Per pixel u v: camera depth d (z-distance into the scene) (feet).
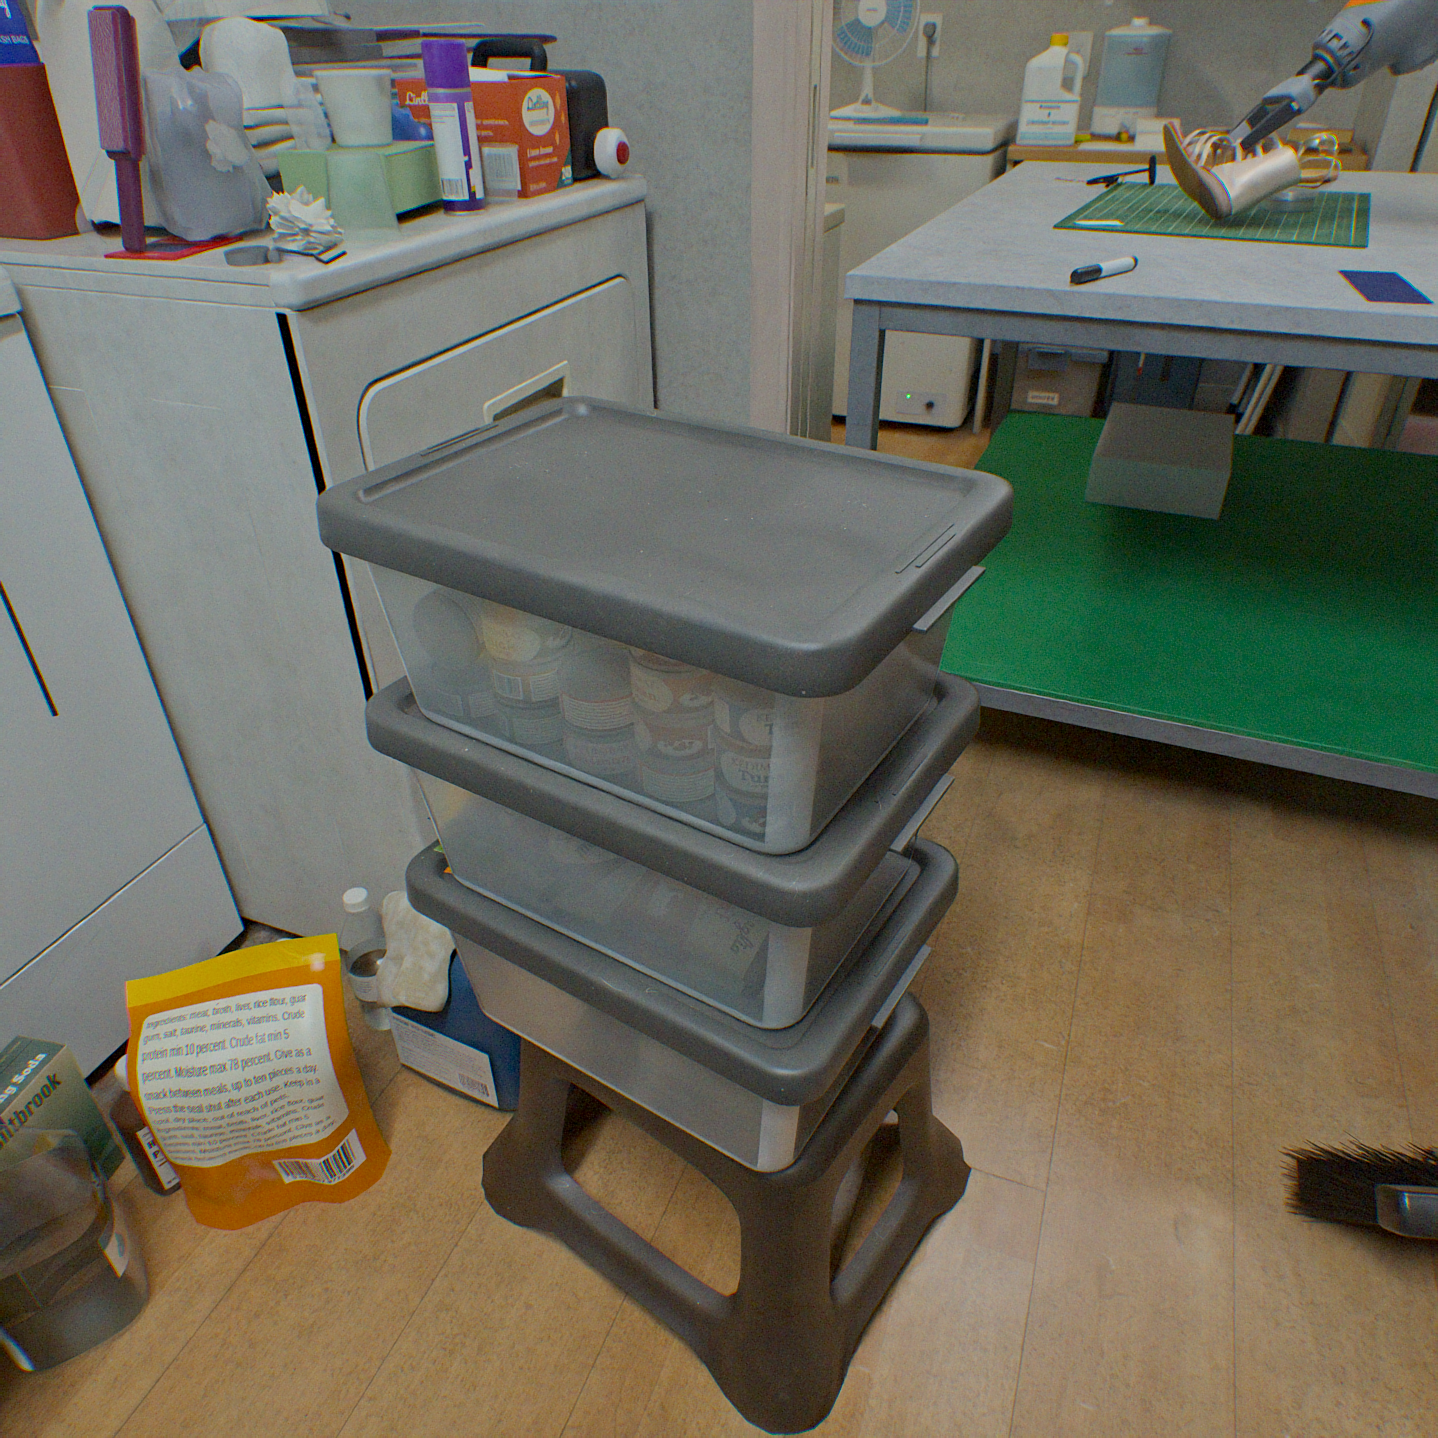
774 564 2.159
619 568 2.151
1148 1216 3.792
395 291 3.442
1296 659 5.559
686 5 4.580
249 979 3.591
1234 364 11.144
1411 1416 3.244
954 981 4.725
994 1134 4.077
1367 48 5.158
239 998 3.535
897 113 10.157
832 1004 2.618
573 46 4.841
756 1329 3.190
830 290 6.716
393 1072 4.348
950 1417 3.255
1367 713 5.124
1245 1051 4.390
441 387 3.753
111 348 3.390
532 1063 3.478
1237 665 5.514
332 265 3.138
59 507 3.627
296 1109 3.539
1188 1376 3.346
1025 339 4.506
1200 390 11.359
